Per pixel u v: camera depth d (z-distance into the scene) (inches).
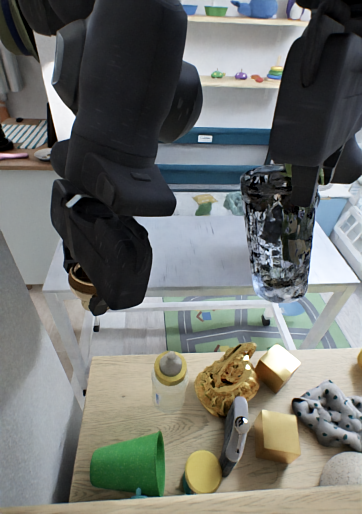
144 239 10.67
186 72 13.67
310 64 6.51
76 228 13.61
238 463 19.20
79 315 68.59
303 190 9.93
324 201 82.69
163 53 9.40
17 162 51.46
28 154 54.01
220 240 43.09
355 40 6.68
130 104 9.78
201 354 24.84
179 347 63.23
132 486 16.48
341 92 6.97
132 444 17.60
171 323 67.69
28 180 53.13
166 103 10.54
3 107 76.61
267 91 77.43
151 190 10.46
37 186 54.03
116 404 21.60
